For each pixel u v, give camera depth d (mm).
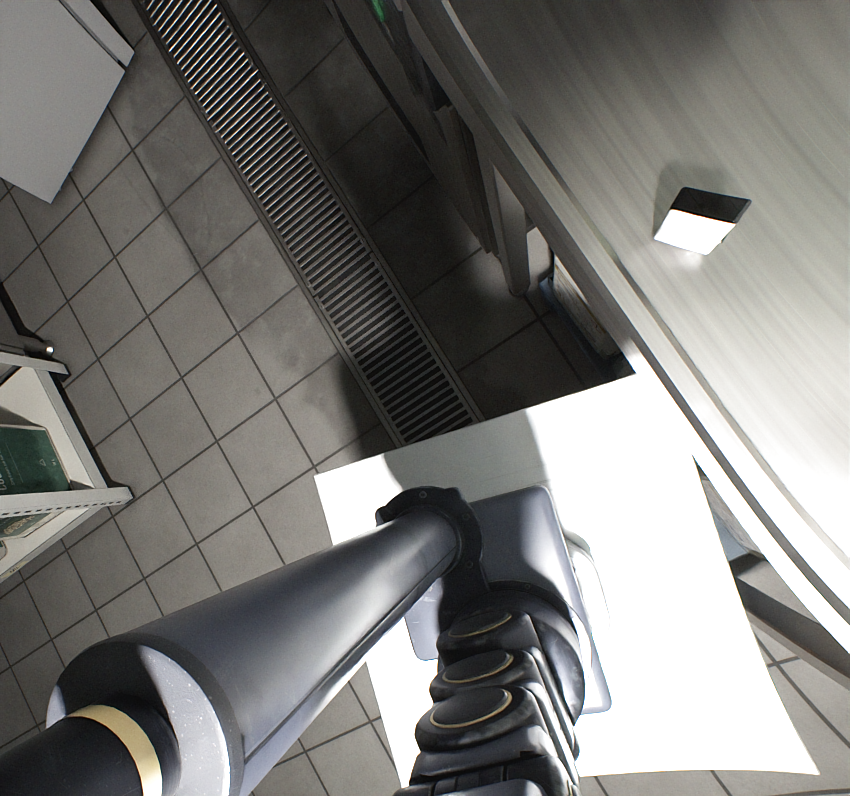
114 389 1649
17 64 1394
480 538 463
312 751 1482
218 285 1515
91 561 1708
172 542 1604
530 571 457
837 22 392
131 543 1654
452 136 708
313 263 1417
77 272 1675
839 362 388
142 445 1624
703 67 408
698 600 578
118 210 1615
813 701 1115
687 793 1190
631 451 592
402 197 1334
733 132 403
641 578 594
